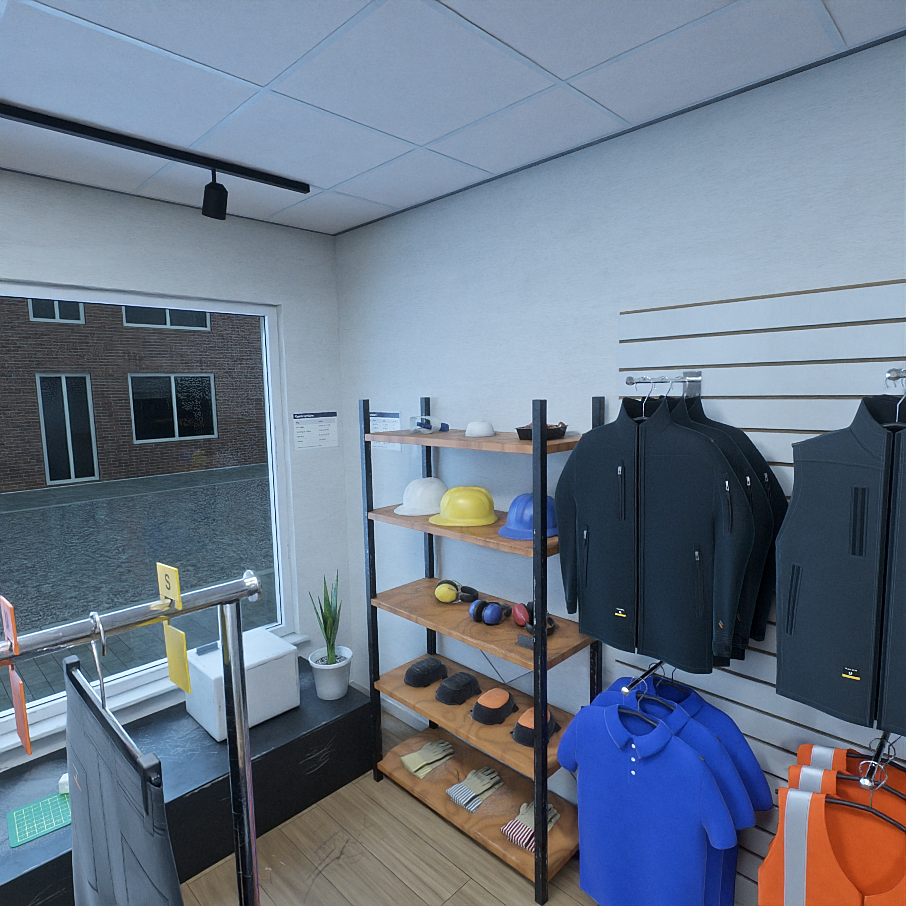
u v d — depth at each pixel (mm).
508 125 1904
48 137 1919
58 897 1885
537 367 2347
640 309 2014
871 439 1266
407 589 2716
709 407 1859
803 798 1446
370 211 2795
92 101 1690
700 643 1593
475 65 1543
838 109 1564
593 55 1509
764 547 1567
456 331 2647
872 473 1269
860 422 1285
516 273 2376
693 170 1845
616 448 1703
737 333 1788
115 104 1710
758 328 1735
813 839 1426
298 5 1288
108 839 653
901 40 1459
